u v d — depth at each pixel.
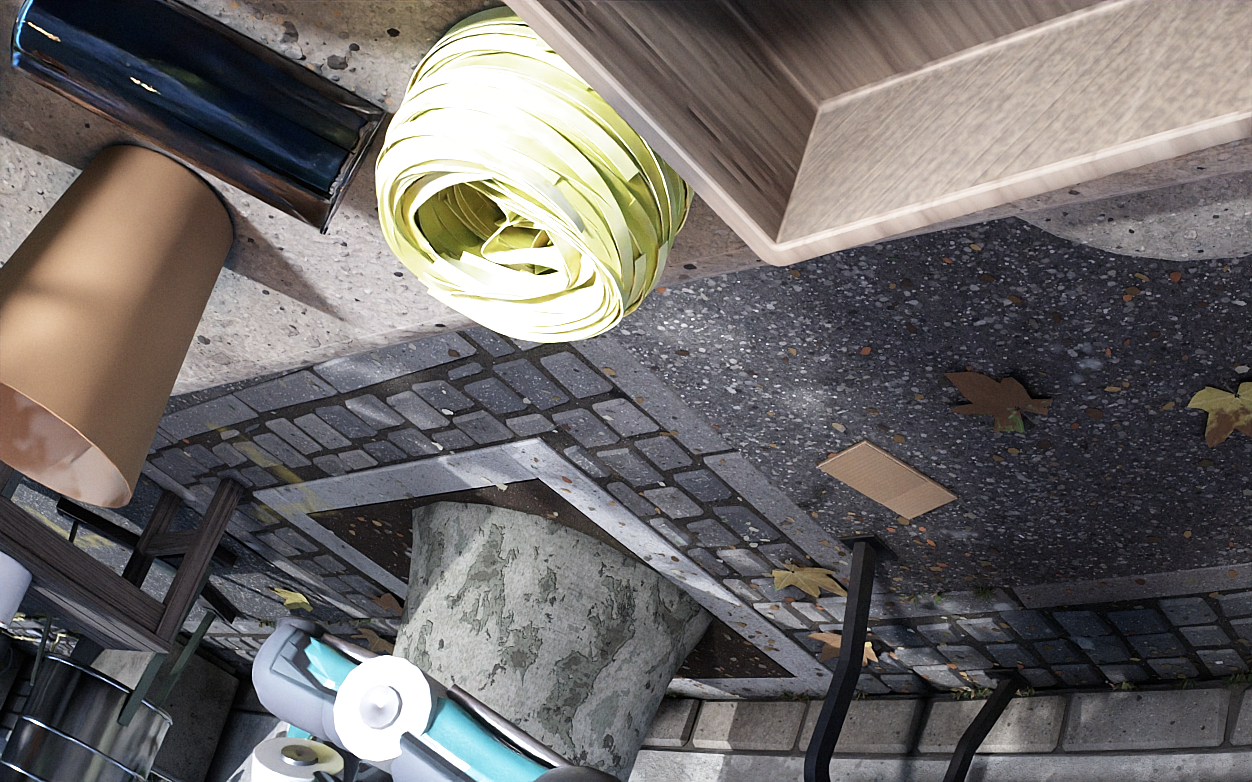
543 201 0.269
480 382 2.060
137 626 2.567
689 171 0.246
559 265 0.292
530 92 0.269
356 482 2.565
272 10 0.312
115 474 0.389
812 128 0.274
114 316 0.352
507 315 0.311
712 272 0.352
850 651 1.998
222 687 4.356
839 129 0.267
